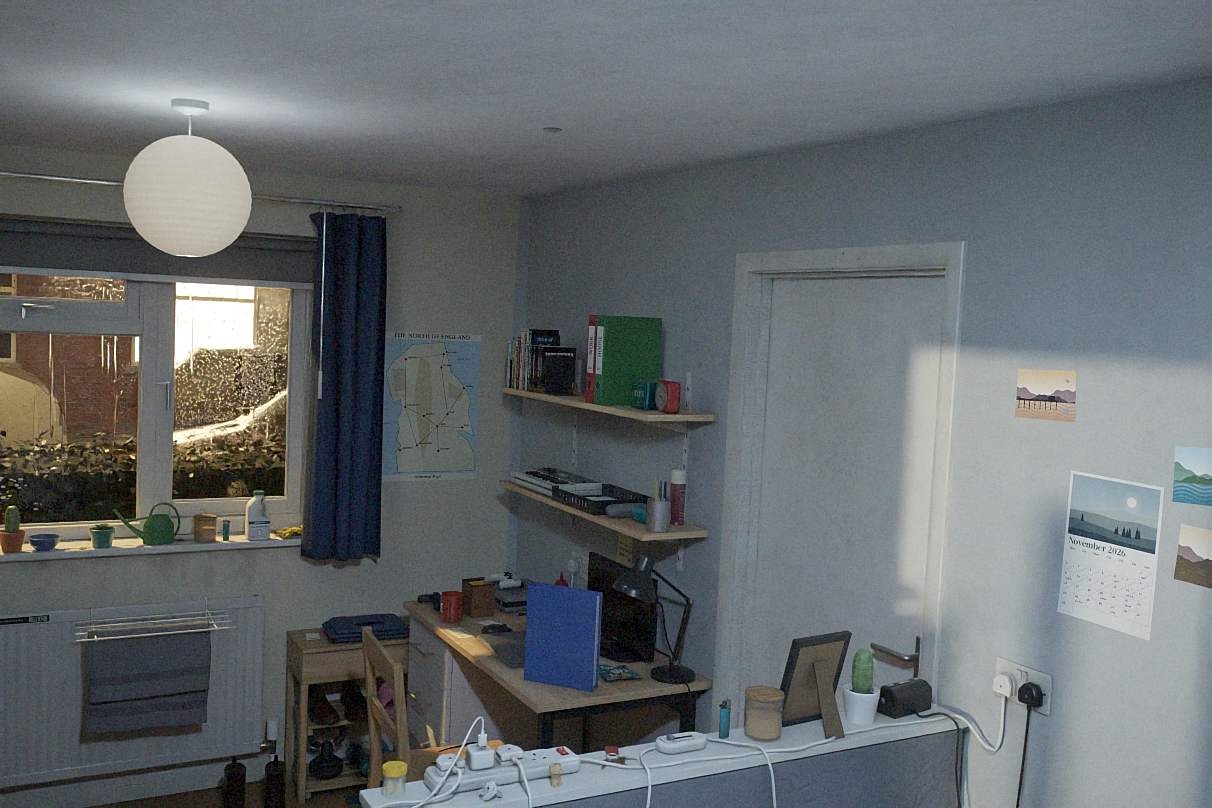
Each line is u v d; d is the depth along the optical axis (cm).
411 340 444.8
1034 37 182.5
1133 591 216.0
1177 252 208.5
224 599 408.0
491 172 387.6
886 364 287.1
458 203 449.6
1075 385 228.0
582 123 282.2
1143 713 213.9
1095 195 224.3
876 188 280.6
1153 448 212.5
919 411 276.6
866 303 293.9
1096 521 223.3
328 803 412.0
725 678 336.1
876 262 278.7
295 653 415.8
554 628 330.8
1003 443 244.4
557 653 330.8
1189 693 205.7
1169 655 209.3
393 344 441.4
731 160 333.6
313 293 439.9
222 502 432.0
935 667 260.1
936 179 262.5
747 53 202.1
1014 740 241.1
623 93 242.7
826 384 307.9
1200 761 203.7
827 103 243.3
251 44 212.9
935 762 245.6
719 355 341.4
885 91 228.5
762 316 328.9
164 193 264.4
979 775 249.6
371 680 341.7
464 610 406.5
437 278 448.0
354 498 421.6
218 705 410.7
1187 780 205.9
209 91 262.4
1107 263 221.7
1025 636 238.7
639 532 335.4
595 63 215.5
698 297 352.0
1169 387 209.7
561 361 402.1
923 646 263.4
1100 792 222.2
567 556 431.9
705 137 294.8
